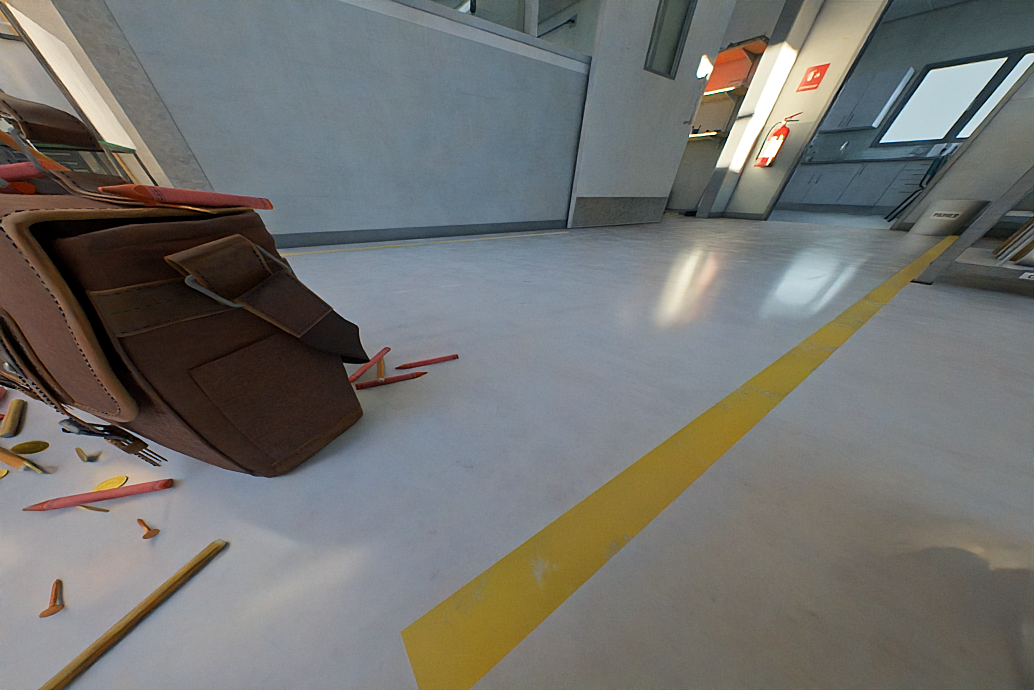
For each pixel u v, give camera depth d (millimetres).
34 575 221
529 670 182
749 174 3139
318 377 293
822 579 228
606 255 1343
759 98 2614
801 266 1208
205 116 1031
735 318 697
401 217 1566
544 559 236
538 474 307
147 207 195
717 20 1877
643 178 2322
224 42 967
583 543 248
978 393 447
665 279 994
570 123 1786
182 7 893
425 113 1368
